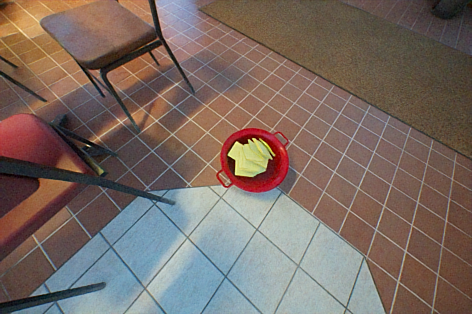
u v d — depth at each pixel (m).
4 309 0.383
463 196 0.939
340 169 0.960
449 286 0.738
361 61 1.431
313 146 1.017
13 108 0.986
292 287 0.696
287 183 0.899
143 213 0.782
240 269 0.712
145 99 1.087
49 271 0.664
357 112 1.170
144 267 0.691
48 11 1.444
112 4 0.748
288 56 1.388
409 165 1.005
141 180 0.851
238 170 0.814
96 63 0.599
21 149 0.419
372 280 0.728
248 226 0.789
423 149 1.066
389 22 1.779
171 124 1.015
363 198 0.892
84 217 0.757
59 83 1.096
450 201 0.920
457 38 1.748
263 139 0.929
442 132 1.132
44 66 1.154
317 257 0.752
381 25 1.738
